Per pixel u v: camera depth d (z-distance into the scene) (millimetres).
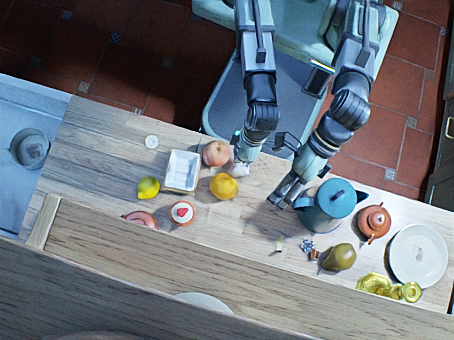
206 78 2599
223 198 1473
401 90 2652
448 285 1505
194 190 1494
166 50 2623
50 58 2577
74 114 1565
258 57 1123
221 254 660
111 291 353
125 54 2605
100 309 349
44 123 1822
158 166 1542
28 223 1475
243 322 353
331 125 917
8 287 348
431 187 2357
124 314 349
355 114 890
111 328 346
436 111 2637
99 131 1557
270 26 1187
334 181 1353
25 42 2591
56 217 658
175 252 657
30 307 346
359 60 988
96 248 652
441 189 2243
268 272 658
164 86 2574
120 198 1515
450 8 2809
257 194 1540
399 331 648
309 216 1448
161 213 1510
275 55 2365
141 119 1574
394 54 2703
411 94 2651
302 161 945
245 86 1171
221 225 1511
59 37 2609
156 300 353
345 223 1534
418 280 1485
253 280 654
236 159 1253
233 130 2264
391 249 1496
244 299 648
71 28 2625
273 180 1553
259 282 654
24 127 1814
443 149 2398
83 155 1536
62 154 1532
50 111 1789
